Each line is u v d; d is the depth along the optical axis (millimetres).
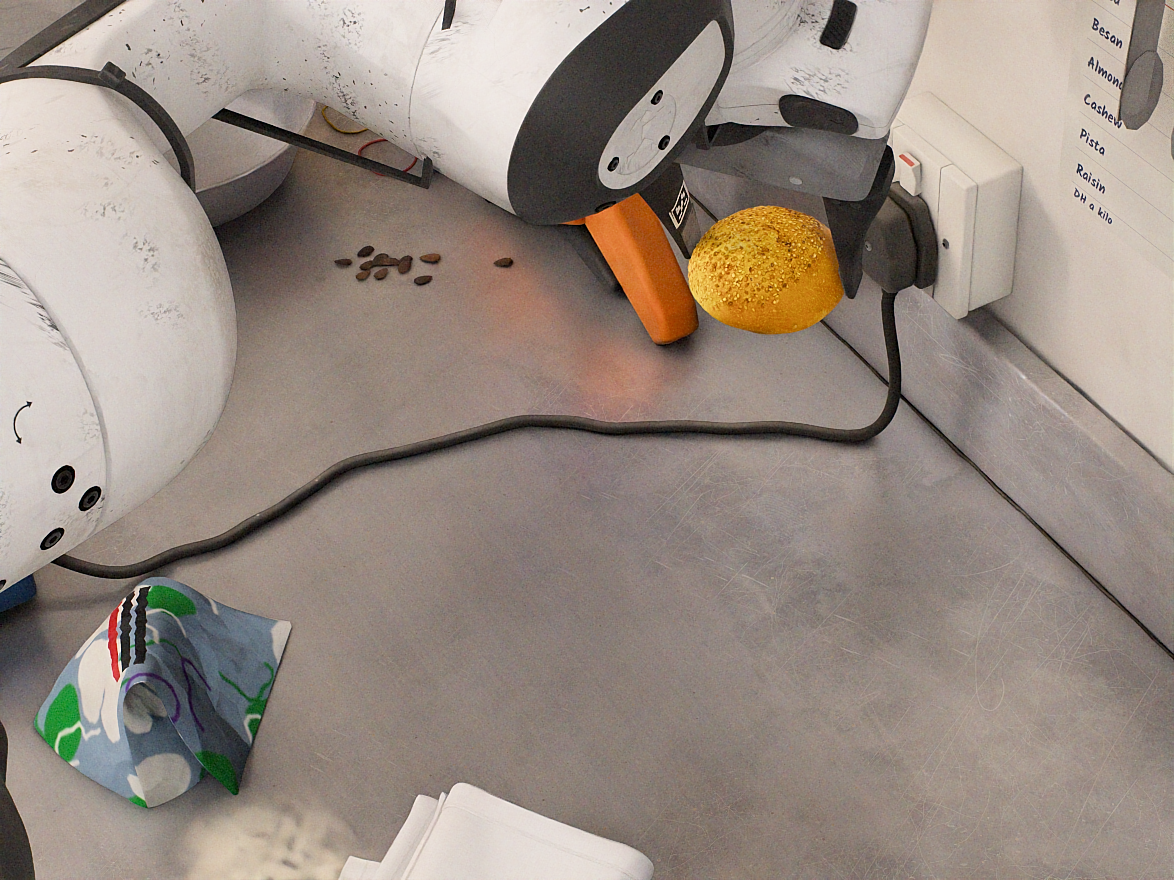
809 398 1390
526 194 833
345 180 1575
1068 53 1155
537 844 1067
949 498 1322
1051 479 1270
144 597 1233
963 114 1259
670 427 1370
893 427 1368
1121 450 1212
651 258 1410
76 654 1230
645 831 1159
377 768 1197
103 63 765
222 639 1243
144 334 668
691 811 1167
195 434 700
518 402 1400
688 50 833
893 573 1281
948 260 1252
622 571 1292
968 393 1316
